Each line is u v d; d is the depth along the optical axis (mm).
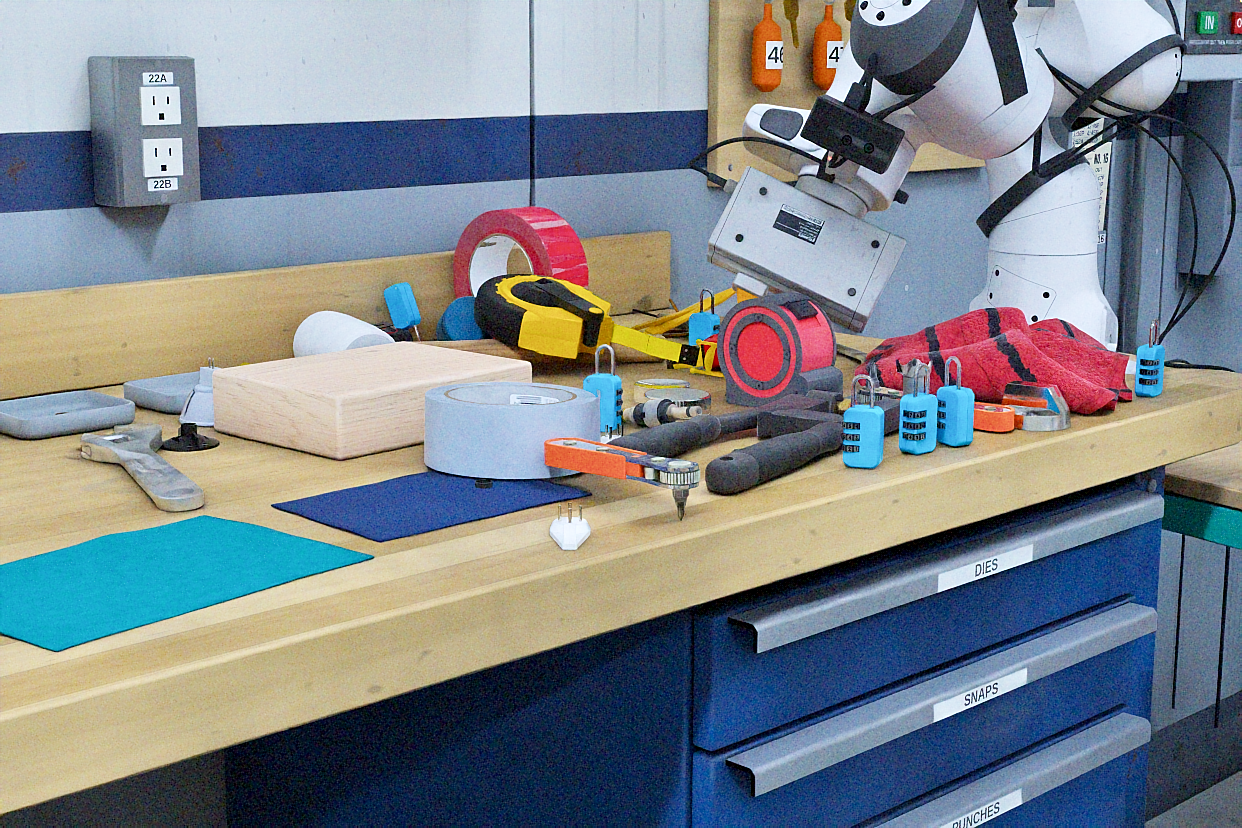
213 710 840
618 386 1321
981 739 1340
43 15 1440
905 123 1442
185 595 929
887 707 1230
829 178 1438
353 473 1197
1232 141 2679
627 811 1187
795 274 1434
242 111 1575
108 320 1483
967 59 1339
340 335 1437
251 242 1599
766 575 1103
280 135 1605
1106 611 1439
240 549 1015
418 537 1043
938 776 1308
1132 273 2584
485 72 1754
